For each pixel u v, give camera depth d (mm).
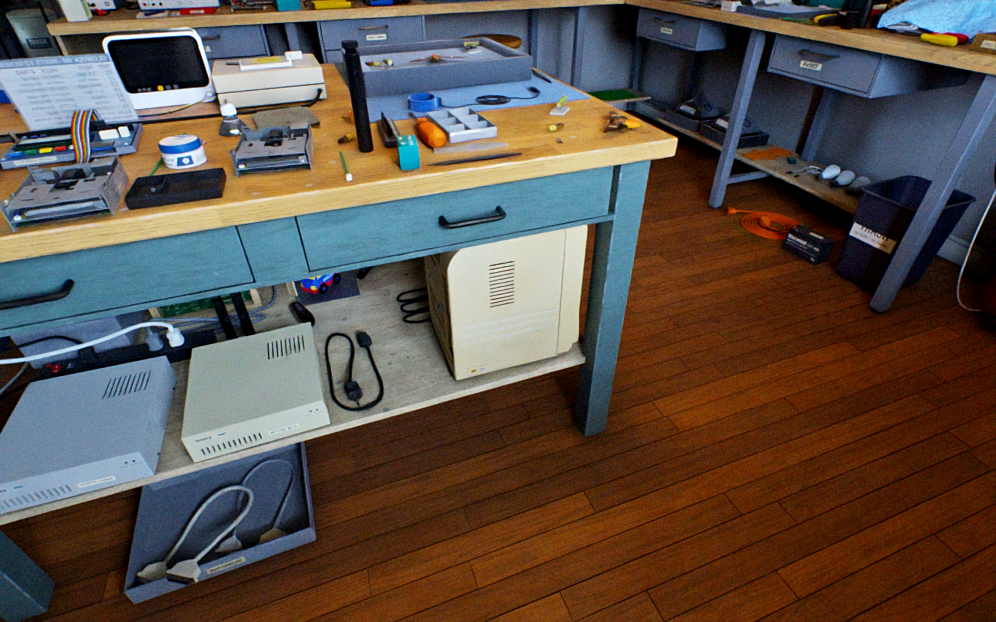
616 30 3335
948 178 1432
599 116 962
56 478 875
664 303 1772
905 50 1451
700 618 962
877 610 971
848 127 2256
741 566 1040
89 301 697
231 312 1346
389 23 2282
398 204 779
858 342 1599
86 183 650
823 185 2178
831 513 1133
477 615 969
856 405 1388
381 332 1274
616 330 1121
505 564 1047
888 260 1719
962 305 1696
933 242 1724
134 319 1272
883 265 1739
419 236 822
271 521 1124
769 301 1777
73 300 689
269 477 1214
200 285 739
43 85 864
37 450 901
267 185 711
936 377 1472
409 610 977
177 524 1119
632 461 1247
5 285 650
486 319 1051
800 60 1792
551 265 1029
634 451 1271
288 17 2109
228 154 811
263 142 772
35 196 619
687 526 1111
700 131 2711
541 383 1464
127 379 1043
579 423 1316
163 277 714
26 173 753
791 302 1772
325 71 1289
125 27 1945
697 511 1139
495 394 1430
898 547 1070
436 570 1038
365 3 2205
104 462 888
